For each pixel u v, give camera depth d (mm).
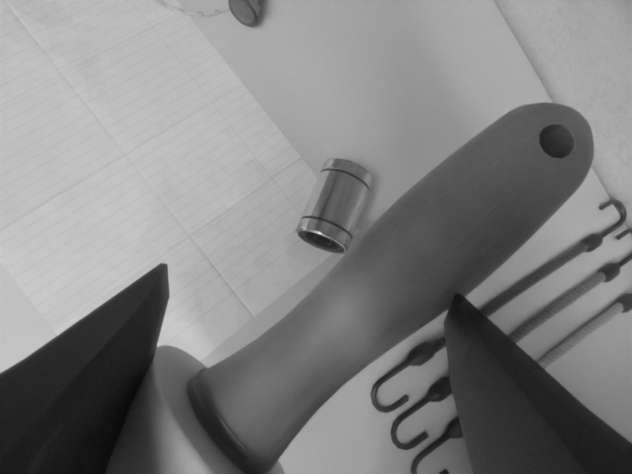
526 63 441
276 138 362
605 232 414
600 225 424
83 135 327
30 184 312
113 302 90
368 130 385
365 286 109
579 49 399
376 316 108
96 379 78
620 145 406
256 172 353
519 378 86
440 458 344
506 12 445
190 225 333
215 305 326
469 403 100
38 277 302
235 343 325
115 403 88
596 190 431
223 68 363
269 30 381
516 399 84
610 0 361
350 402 336
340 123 380
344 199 322
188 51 359
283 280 341
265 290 336
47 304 300
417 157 391
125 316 87
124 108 338
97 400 80
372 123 387
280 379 106
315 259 350
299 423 108
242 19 370
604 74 390
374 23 408
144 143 336
